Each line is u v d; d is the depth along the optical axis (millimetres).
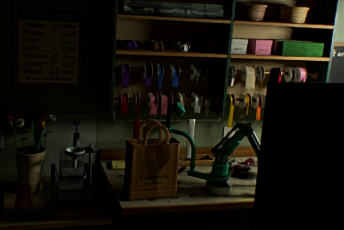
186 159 3297
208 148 3398
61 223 2555
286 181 1349
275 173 1406
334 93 1497
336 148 1127
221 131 3404
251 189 2890
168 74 3191
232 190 2855
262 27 3288
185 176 3026
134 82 3143
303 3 3326
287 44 3141
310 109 1488
